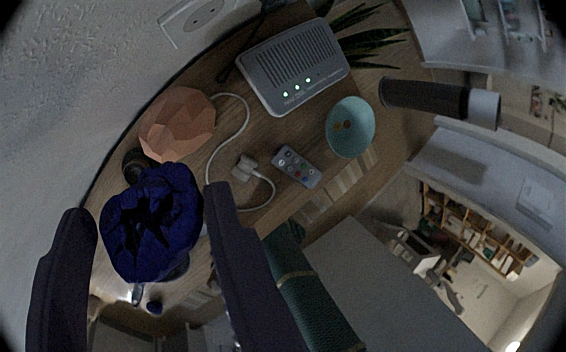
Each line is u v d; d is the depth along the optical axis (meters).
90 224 0.053
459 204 1.903
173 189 0.066
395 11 1.017
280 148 0.369
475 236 1.748
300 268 0.813
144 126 0.156
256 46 0.255
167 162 0.069
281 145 0.372
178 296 0.454
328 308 0.622
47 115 0.052
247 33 0.261
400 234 2.471
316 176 0.419
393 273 1.131
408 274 1.057
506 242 0.913
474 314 1.450
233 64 0.276
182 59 0.227
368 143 0.397
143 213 0.067
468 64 0.860
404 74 1.328
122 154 0.268
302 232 1.281
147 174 0.069
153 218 0.066
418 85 0.989
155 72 0.186
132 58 0.110
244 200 0.400
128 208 0.063
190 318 1.695
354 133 0.412
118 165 0.271
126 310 1.342
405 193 2.042
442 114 0.914
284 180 0.413
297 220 1.551
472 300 1.633
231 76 0.289
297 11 0.265
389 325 0.868
